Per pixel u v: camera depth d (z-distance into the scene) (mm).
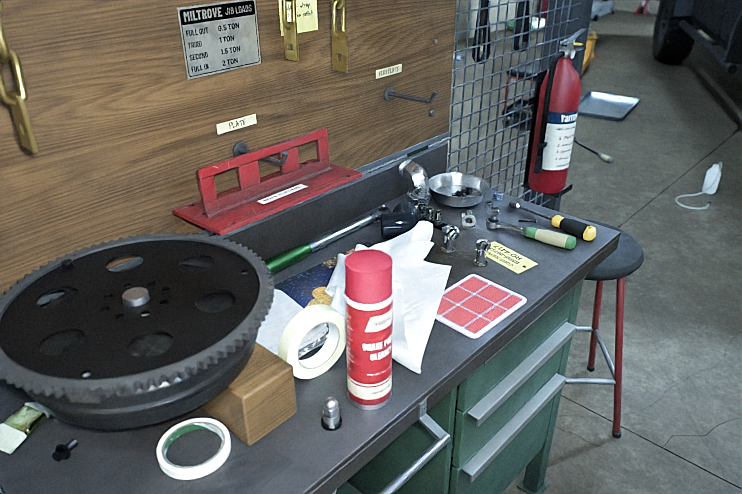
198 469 790
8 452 831
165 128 1002
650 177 3795
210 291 818
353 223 1369
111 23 884
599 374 2227
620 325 1812
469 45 7213
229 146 1108
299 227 1312
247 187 1056
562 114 2000
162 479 793
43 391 652
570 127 2032
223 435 840
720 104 5131
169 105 994
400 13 1321
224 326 751
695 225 3238
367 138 1378
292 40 1060
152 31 932
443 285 1183
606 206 3440
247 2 1036
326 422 861
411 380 955
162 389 709
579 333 2437
